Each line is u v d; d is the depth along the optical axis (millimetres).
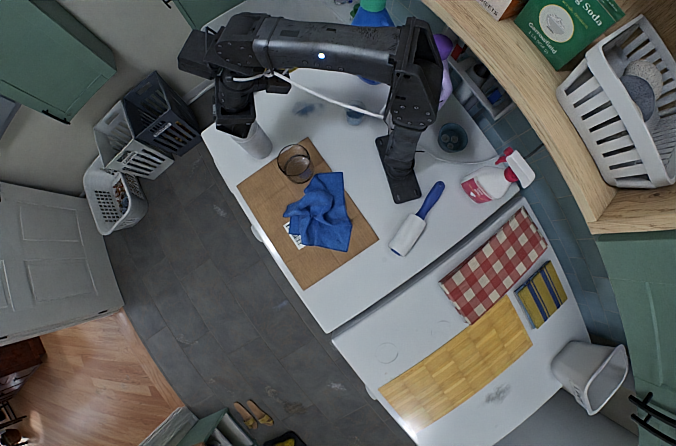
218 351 1616
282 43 275
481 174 584
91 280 1394
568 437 623
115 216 1614
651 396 194
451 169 712
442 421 652
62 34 558
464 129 722
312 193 652
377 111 725
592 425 600
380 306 704
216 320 1634
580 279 716
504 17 263
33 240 986
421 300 684
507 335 671
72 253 1291
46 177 1195
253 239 1678
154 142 1380
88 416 1524
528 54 263
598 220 244
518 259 655
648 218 168
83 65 765
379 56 259
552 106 257
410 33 251
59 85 730
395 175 684
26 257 893
